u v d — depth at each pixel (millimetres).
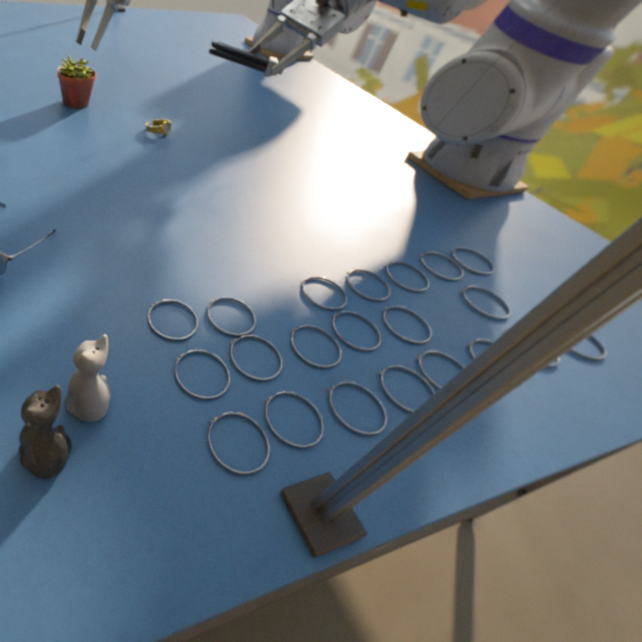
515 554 1168
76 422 470
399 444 323
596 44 666
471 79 755
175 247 705
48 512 403
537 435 532
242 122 1092
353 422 512
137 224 736
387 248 777
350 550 412
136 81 1203
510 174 932
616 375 622
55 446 404
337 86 1391
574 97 842
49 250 662
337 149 1049
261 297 646
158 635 349
